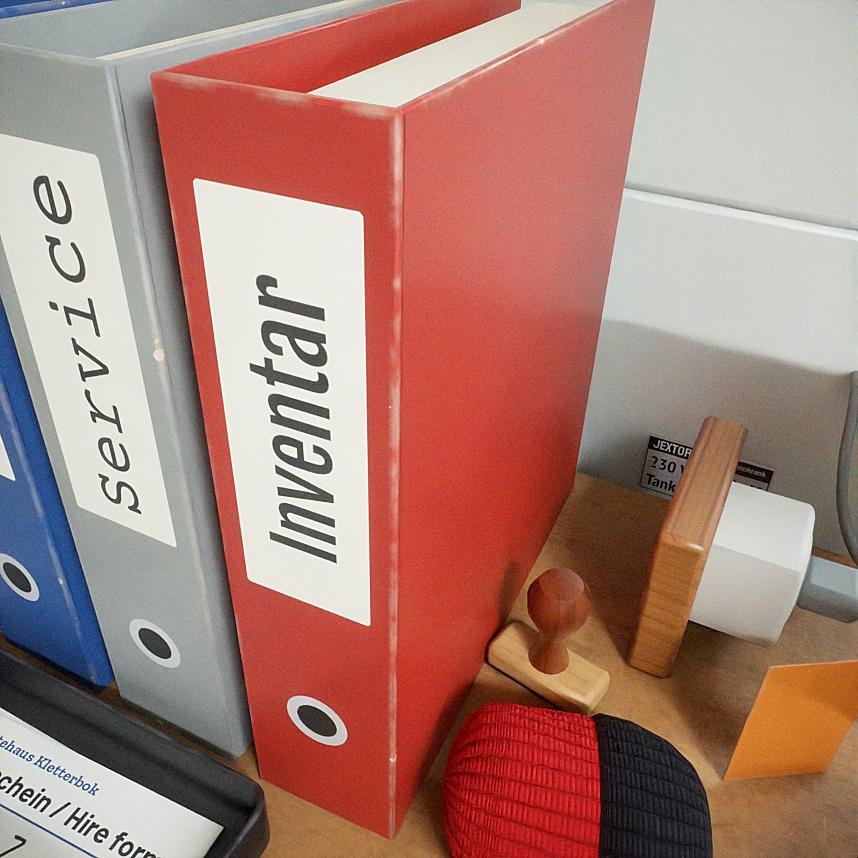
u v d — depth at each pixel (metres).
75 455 0.322
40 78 0.229
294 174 0.208
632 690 0.444
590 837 0.319
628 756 0.344
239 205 0.220
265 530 0.290
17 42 0.266
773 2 0.431
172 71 0.215
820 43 0.431
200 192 0.224
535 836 0.324
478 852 0.330
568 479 0.553
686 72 0.467
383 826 0.368
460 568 0.351
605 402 0.603
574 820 0.323
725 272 0.515
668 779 0.336
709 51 0.456
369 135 0.194
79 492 0.335
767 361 0.532
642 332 0.561
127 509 0.325
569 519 0.556
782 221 0.486
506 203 0.276
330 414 0.247
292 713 0.349
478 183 0.247
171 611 0.352
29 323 0.291
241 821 0.372
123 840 0.362
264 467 0.273
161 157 0.244
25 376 0.309
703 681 0.451
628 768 0.338
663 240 0.522
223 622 0.353
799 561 0.414
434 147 0.210
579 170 0.355
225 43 0.254
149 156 0.239
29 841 0.360
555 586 0.400
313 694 0.334
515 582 0.476
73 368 0.293
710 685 0.449
